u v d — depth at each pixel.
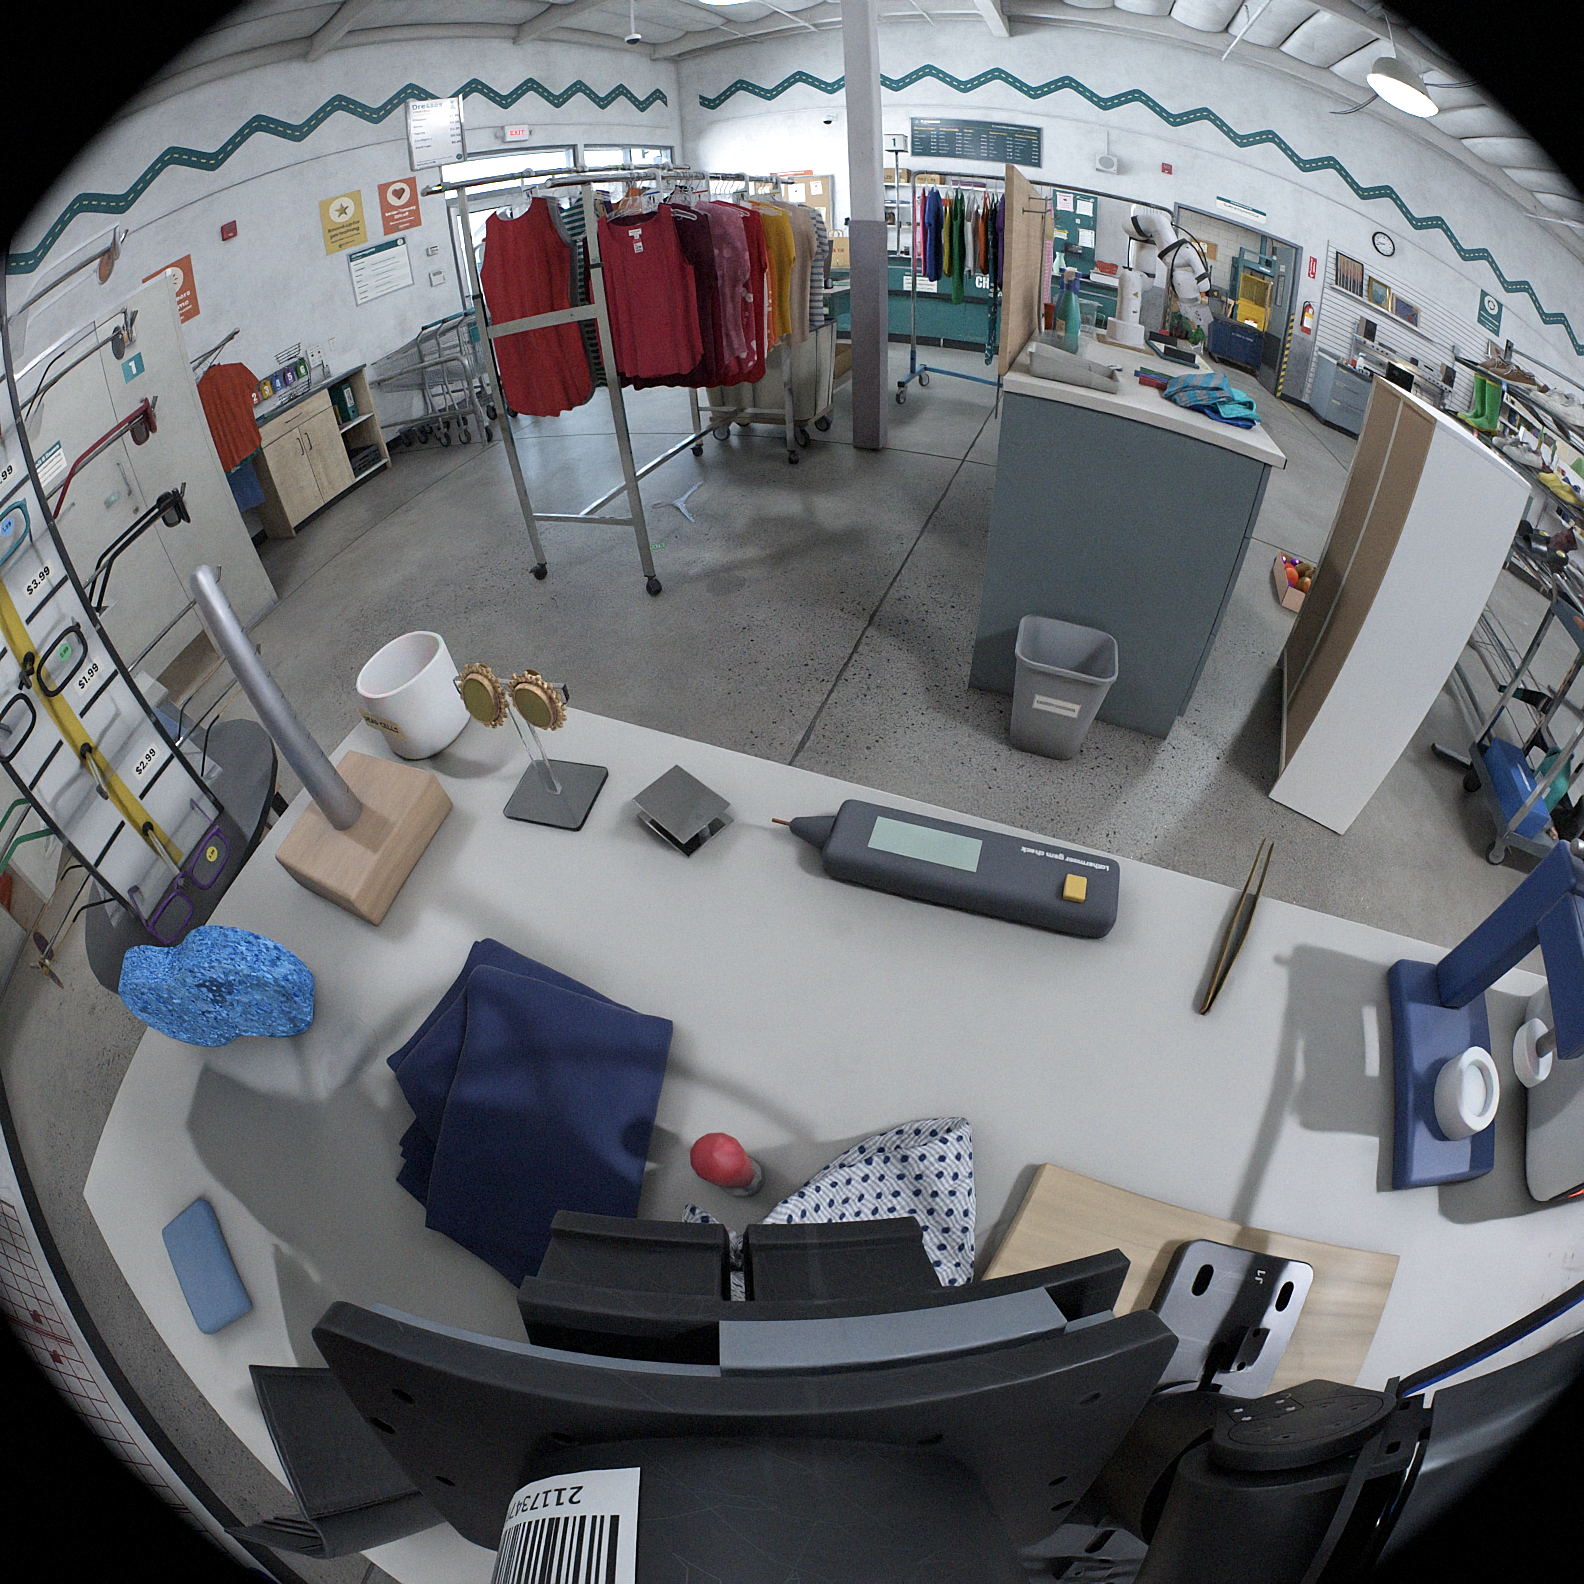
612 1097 0.224
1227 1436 0.063
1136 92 3.019
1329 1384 0.069
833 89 4.196
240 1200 0.179
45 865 1.056
